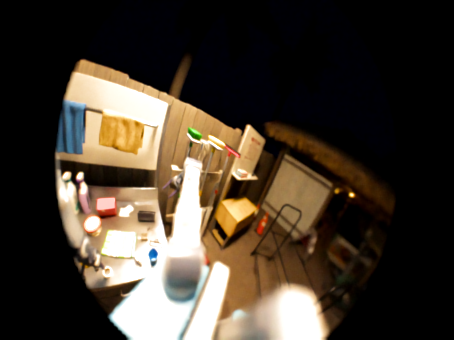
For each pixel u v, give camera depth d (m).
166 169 1.032
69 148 0.192
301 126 3.005
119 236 0.412
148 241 0.536
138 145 0.541
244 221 1.688
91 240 0.258
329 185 2.258
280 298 0.073
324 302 0.907
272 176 3.661
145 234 0.539
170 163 1.043
